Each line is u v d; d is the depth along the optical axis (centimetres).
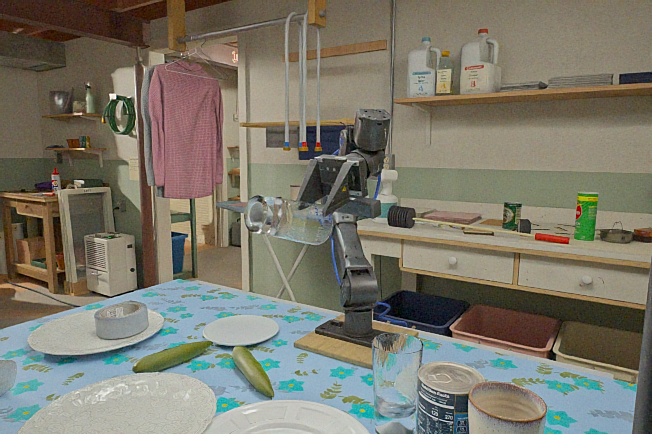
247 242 321.9
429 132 238.7
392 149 253.5
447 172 237.8
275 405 71.4
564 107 204.8
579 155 203.7
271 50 292.2
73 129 433.3
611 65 193.3
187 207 598.2
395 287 262.4
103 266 364.6
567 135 205.4
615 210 198.5
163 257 385.1
